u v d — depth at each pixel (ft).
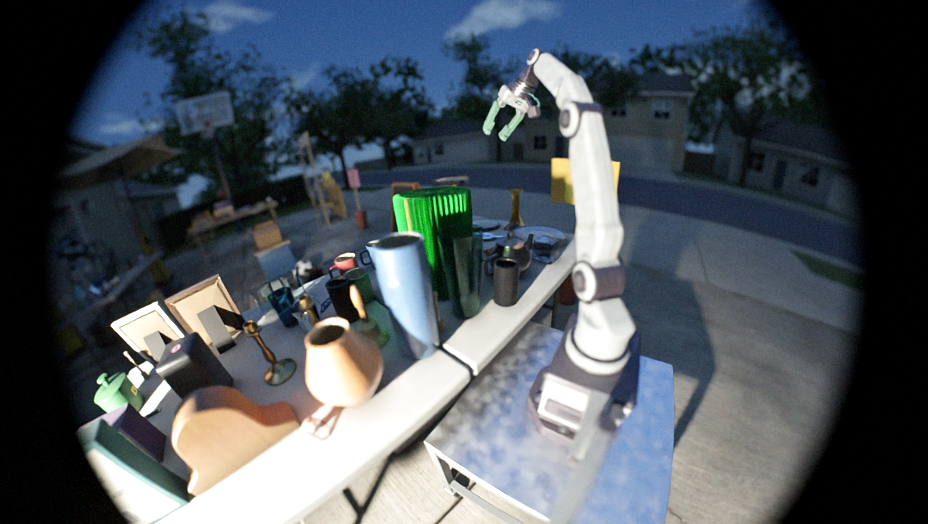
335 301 1.899
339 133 39.163
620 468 1.177
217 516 0.586
